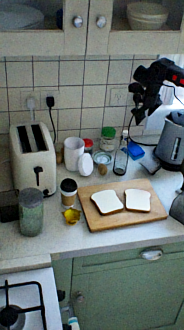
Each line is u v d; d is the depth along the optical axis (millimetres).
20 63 1455
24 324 1072
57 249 1261
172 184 1576
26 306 1117
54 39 1110
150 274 1551
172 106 1738
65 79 1545
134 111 1470
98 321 1686
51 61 1482
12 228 1312
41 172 1355
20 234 1295
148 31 1172
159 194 1520
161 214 1408
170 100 1724
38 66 1481
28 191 1242
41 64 1479
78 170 1588
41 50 1121
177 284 1657
